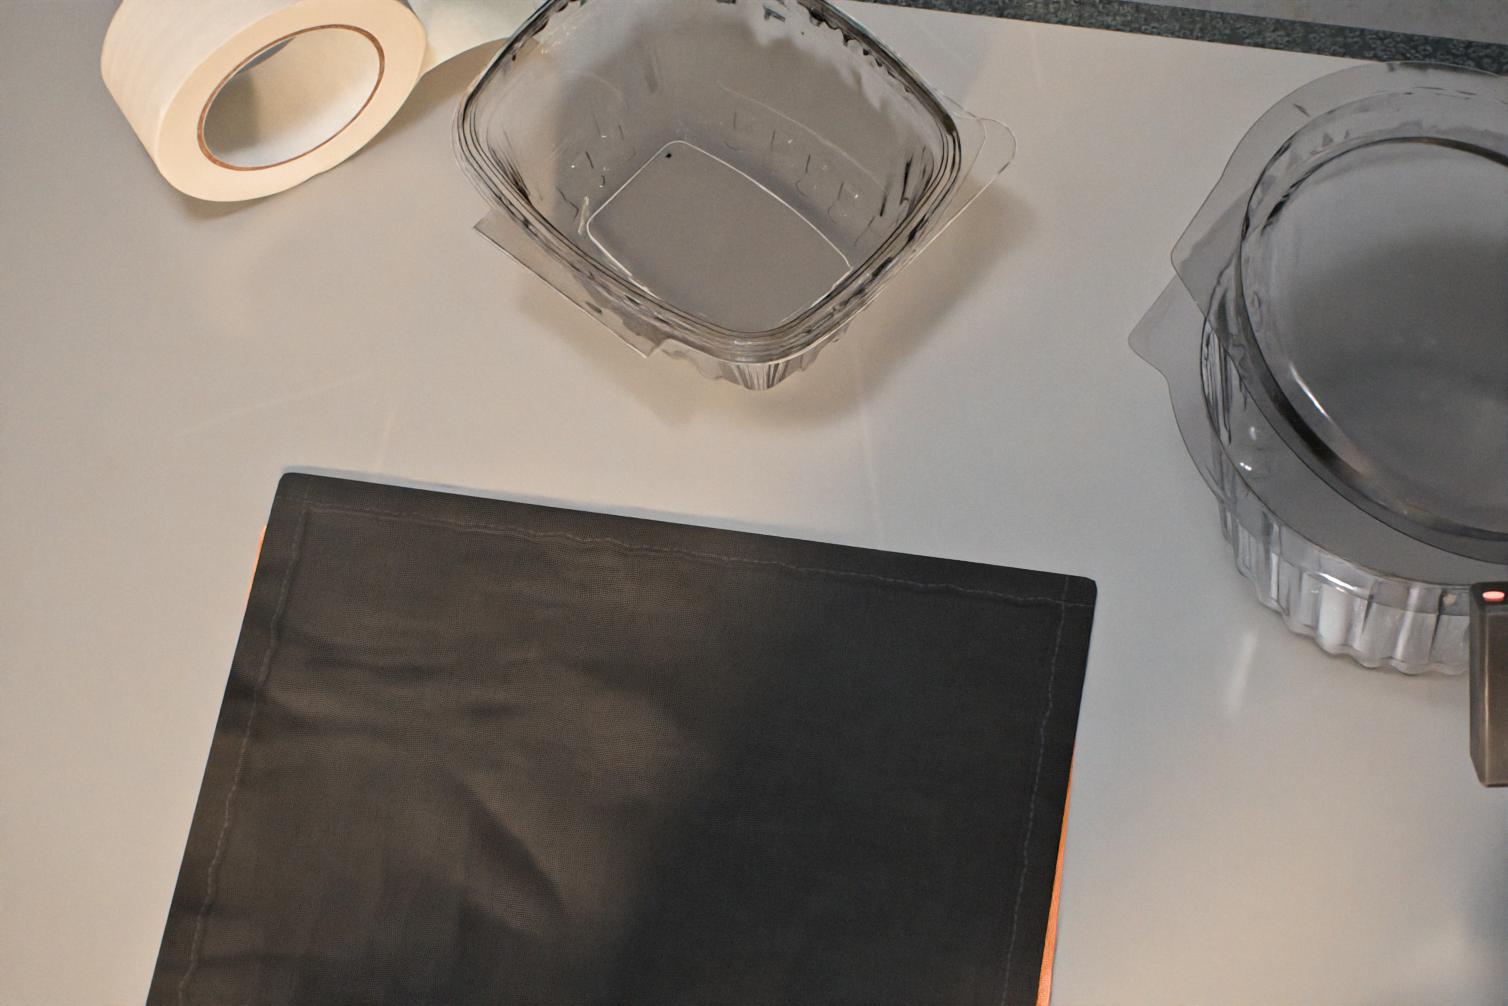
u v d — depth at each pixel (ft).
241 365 3.756
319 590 3.636
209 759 3.562
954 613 3.600
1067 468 3.672
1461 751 3.527
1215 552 3.627
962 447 3.686
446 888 3.496
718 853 3.502
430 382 3.740
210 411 3.735
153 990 3.463
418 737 3.564
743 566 3.630
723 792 3.528
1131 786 3.524
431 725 3.569
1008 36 3.893
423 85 3.893
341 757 3.558
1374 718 3.545
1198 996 3.432
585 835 3.514
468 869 3.504
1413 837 3.491
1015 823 3.504
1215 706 3.556
